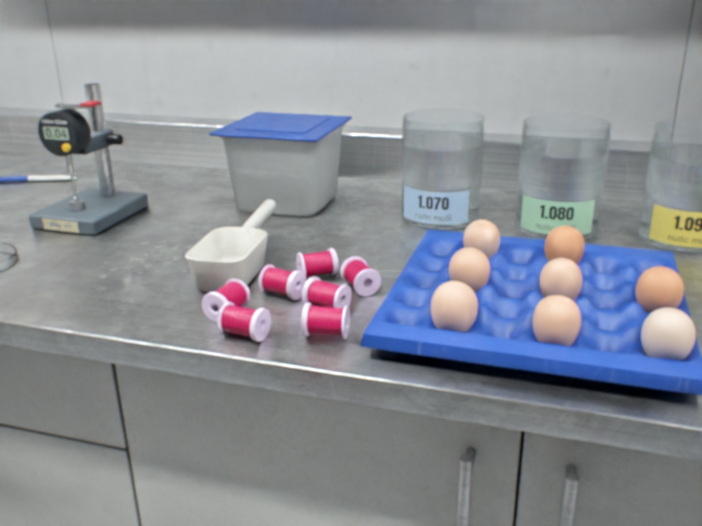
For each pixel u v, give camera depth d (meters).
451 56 1.184
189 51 1.320
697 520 0.645
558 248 0.809
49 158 1.405
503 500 0.700
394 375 0.648
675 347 0.613
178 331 0.731
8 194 1.183
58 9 1.368
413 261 0.830
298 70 1.271
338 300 0.748
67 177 1.252
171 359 0.706
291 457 0.761
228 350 0.694
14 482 0.917
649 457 0.635
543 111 1.173
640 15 1.079
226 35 1.287
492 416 0.621
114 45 1.361
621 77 1.119
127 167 1.335
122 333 0.729
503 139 1.162
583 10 1.099
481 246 0.835
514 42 1.146
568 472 0.652
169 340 0.714
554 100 1.162
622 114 1.139
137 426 0.812
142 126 1.335
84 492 0.883
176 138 1.323
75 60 1.399
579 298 0.718
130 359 0.722
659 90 1.110
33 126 1.409
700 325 0.730
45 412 0.849
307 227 1.018
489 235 0.833
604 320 0.711
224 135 1.018
